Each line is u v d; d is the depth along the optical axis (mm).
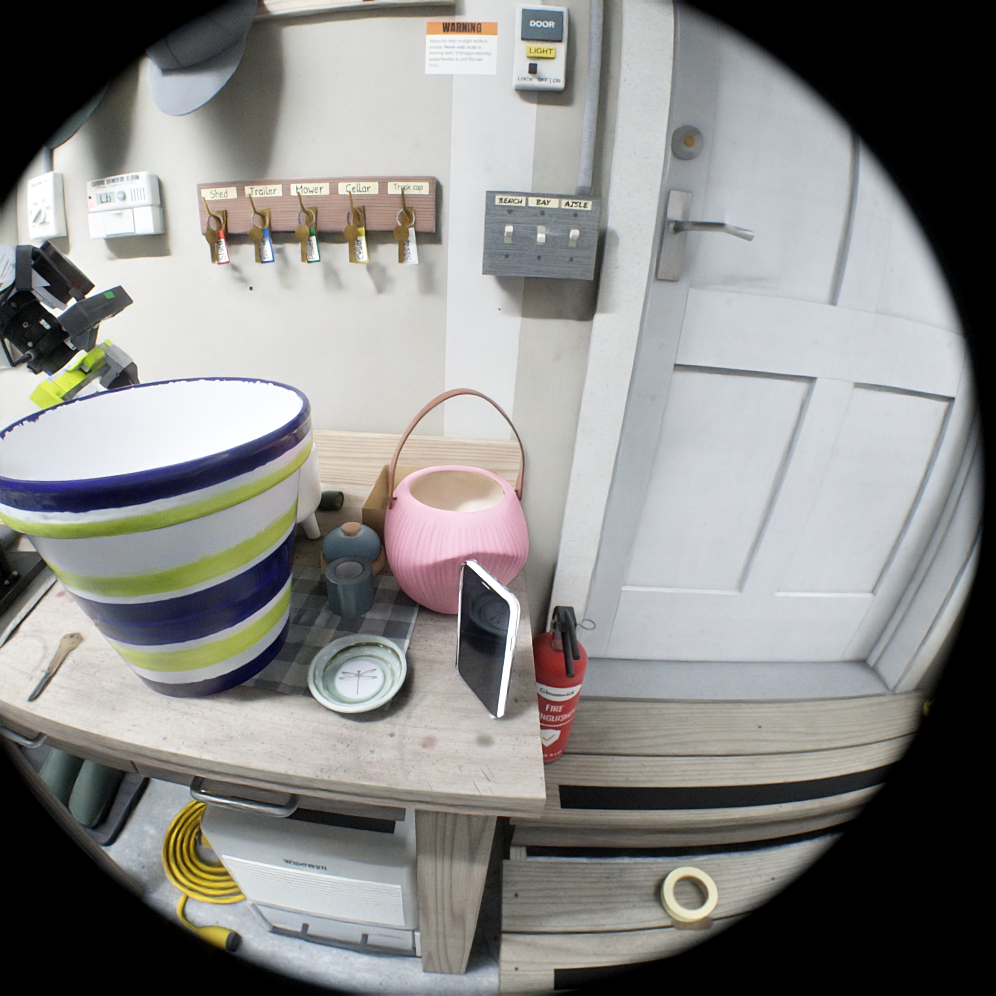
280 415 480
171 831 1016
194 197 676
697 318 814
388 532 515
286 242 701
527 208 616
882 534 988
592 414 775
